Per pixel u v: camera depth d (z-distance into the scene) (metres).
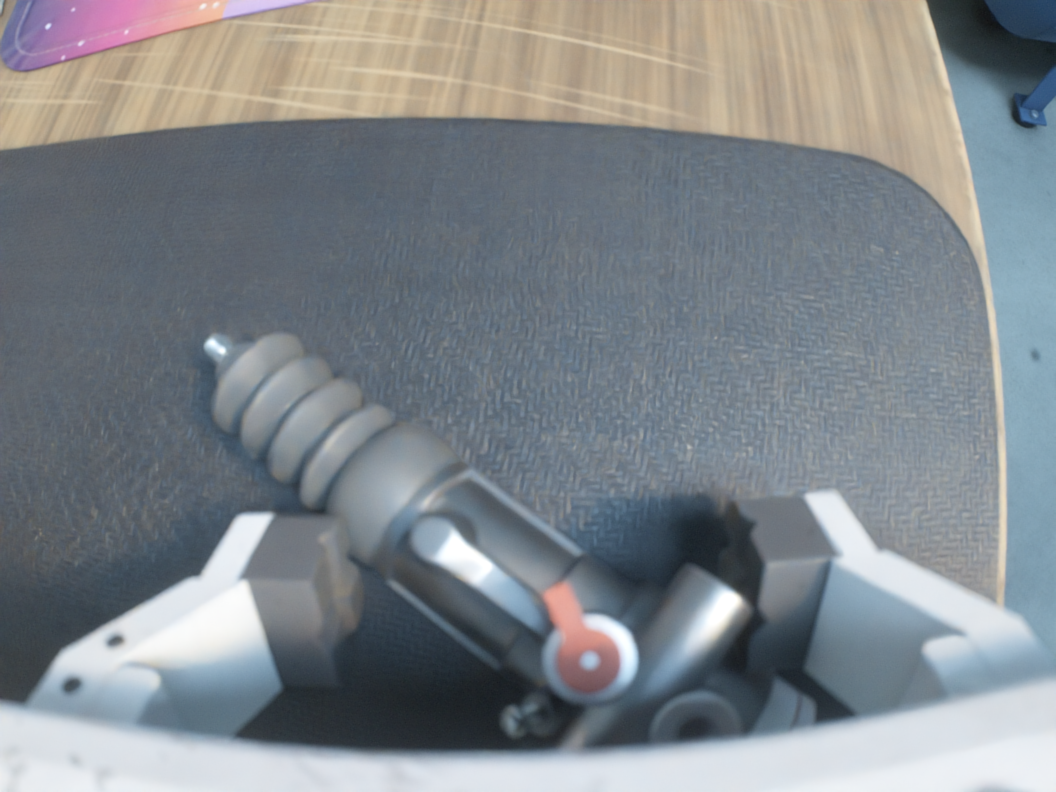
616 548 0.110
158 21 0.155
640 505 0.111
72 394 0.126
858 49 0.135
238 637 0.077
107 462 0.121
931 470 0.108
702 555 0.108
